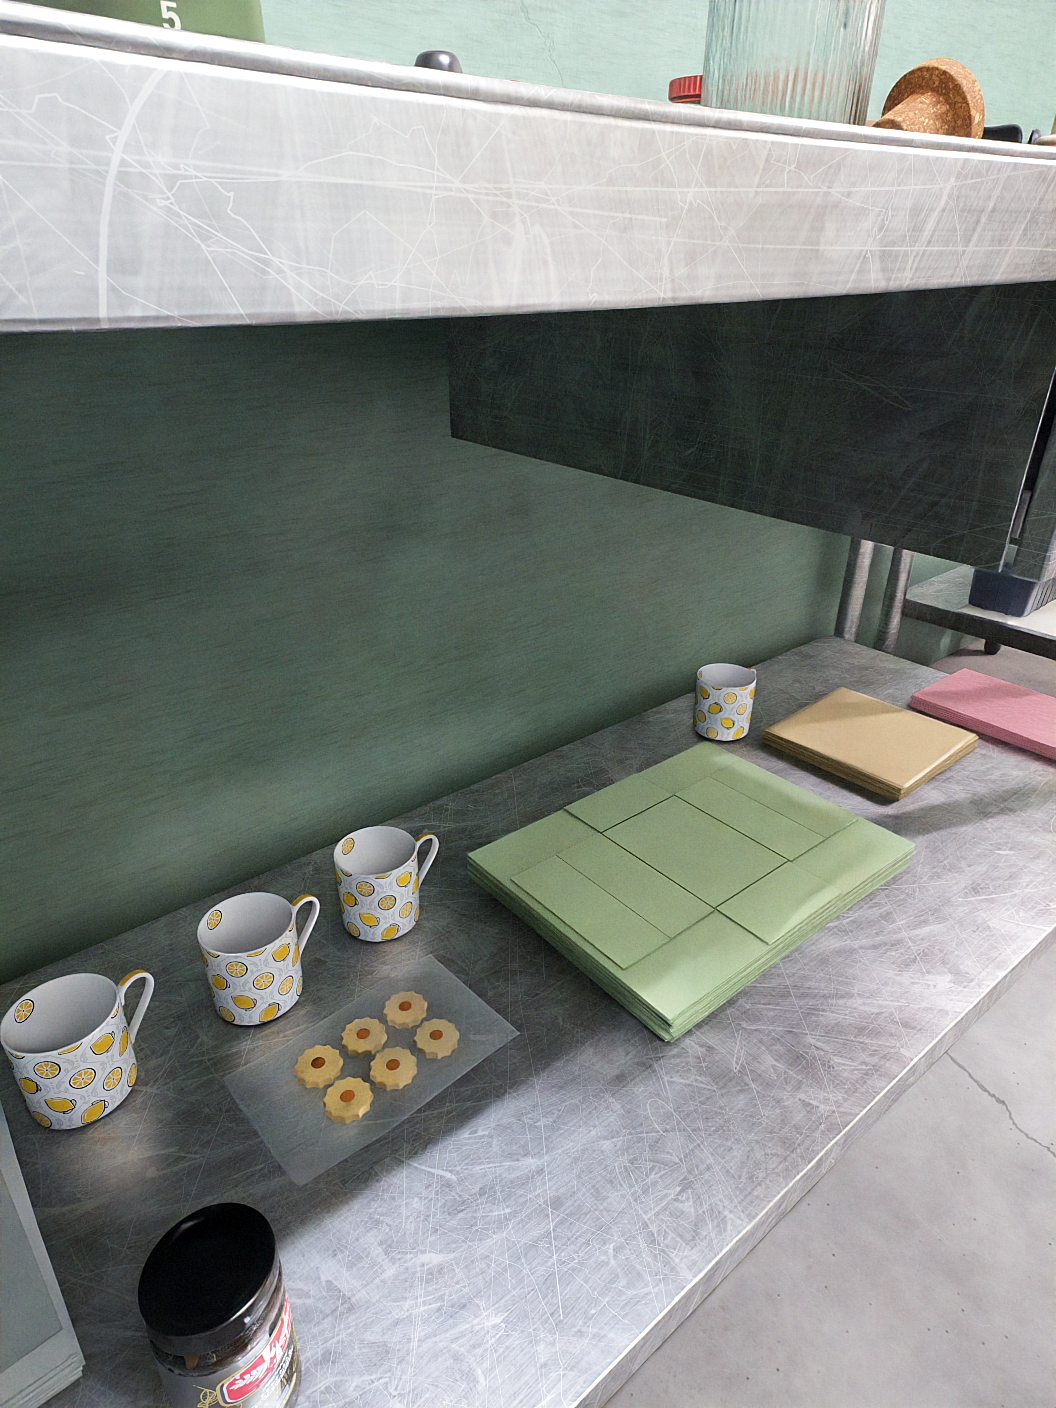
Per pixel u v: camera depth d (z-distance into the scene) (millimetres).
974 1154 904
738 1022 770
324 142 150
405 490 936
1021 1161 898
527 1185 637
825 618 1600
